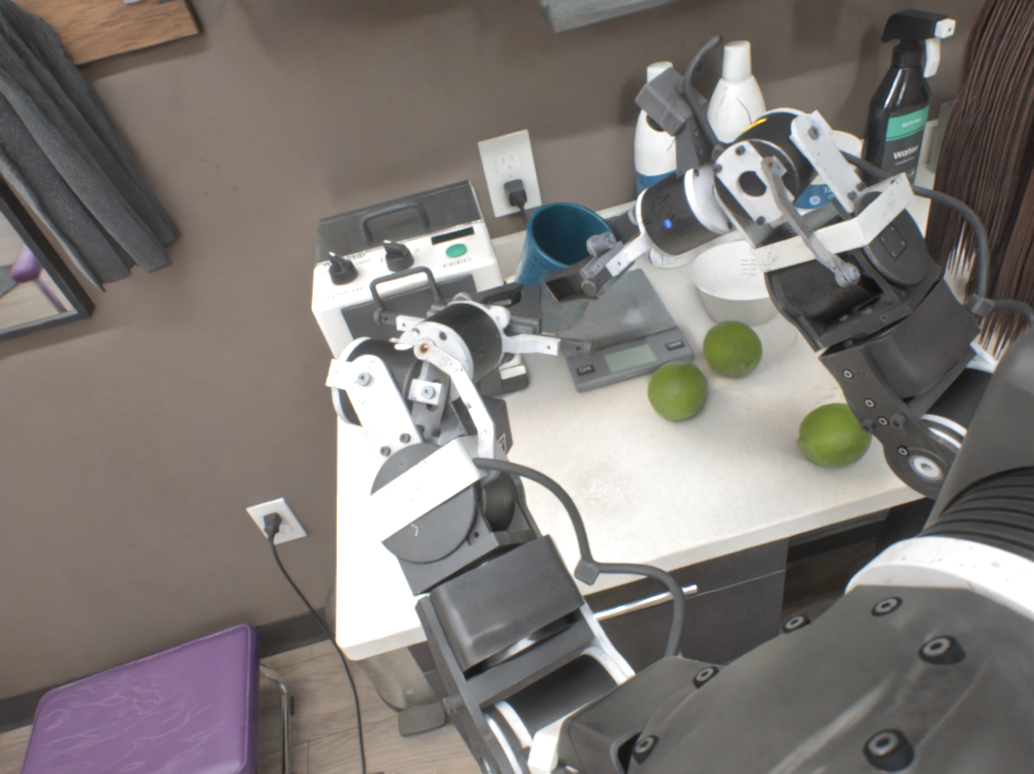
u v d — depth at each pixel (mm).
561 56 907
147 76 829
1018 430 202
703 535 681
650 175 926
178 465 1206
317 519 1358
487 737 341
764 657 200
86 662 1493
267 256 999
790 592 1473
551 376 891
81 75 788
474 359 467
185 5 775
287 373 1132
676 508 710
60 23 763
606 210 1051
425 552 371
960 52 1013
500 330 501
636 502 724
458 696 357
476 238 788
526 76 914
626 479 748
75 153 759
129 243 843
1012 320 527
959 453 223
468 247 776
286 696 1482
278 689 1523
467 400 393
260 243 985
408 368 408
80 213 811
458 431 456
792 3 923
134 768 1190
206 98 856
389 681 1331
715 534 679
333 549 1422
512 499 426
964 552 180
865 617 189
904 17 893
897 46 928
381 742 1399
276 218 967
